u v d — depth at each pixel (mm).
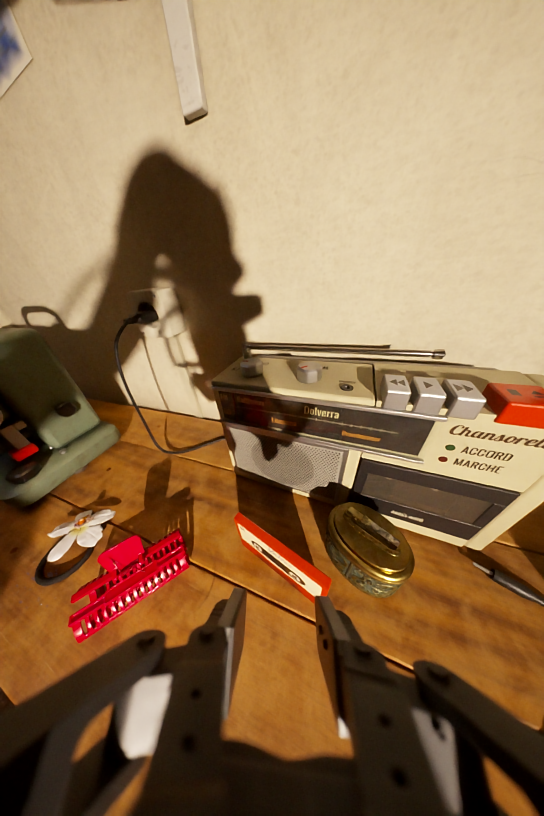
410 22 143
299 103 180
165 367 435
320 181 202
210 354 372
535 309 198
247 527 197
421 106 160
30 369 299
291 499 283
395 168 181
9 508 316
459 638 168
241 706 152
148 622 194
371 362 258
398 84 158
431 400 144
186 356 395
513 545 217
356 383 188
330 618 82
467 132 159
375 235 209
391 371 201
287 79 175
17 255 405
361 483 218
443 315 225
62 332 496
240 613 87
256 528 196
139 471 352
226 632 73
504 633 168
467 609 181
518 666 154
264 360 259
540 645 161
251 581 212
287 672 162
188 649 61
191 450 379
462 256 196
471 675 153
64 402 334
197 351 379
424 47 147
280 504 279
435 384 153
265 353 331
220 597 204
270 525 257
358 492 227
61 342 522
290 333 298
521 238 178
